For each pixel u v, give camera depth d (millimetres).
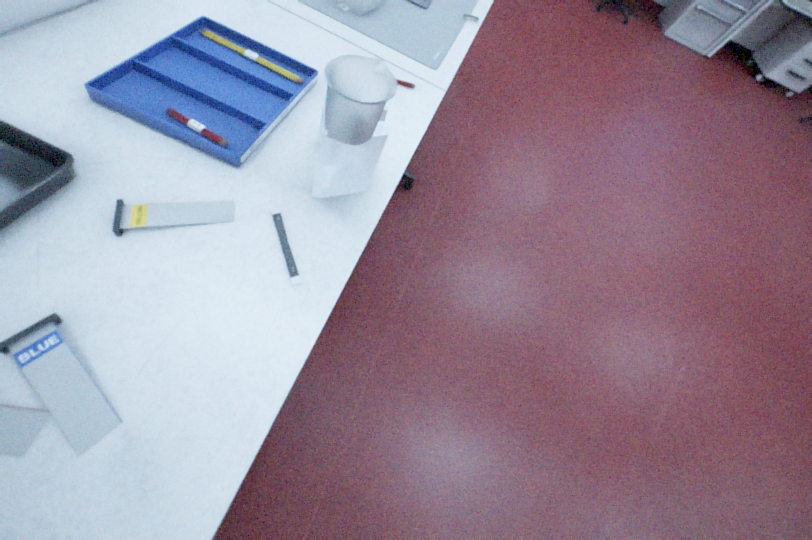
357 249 504
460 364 1346
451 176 1890
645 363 1597
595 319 1650
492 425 1258
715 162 2893
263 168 532
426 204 1733
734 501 1371
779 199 2861
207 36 643
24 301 361
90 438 320
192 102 556
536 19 3439
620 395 1472
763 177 2998
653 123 2951
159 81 560
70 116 487
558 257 1797
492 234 1752
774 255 2390
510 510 1134
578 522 1173
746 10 3961
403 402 1214
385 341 1311
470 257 1636
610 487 1262
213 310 406
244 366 385
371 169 520
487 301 1533
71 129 477
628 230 2080
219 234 457
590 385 1457
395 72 766
